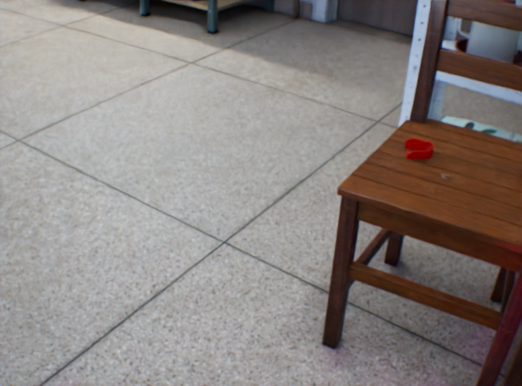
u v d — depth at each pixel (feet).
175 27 10.997
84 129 7.498
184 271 5.310
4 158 6.850
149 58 9.620
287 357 4.521
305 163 6.953
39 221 5.845
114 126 7.585
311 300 5.055
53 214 5.953
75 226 5.800
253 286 5.178
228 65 9.440
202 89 8.623
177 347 4.565
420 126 4.577
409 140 4.271
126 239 5.660
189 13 11.770
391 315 4.927
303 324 4.817
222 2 10.872
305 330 4.763
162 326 4.743
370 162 4.085
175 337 4.651
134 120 7.739
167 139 7.332
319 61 9.726
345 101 8.441
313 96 8.542
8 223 5.798
